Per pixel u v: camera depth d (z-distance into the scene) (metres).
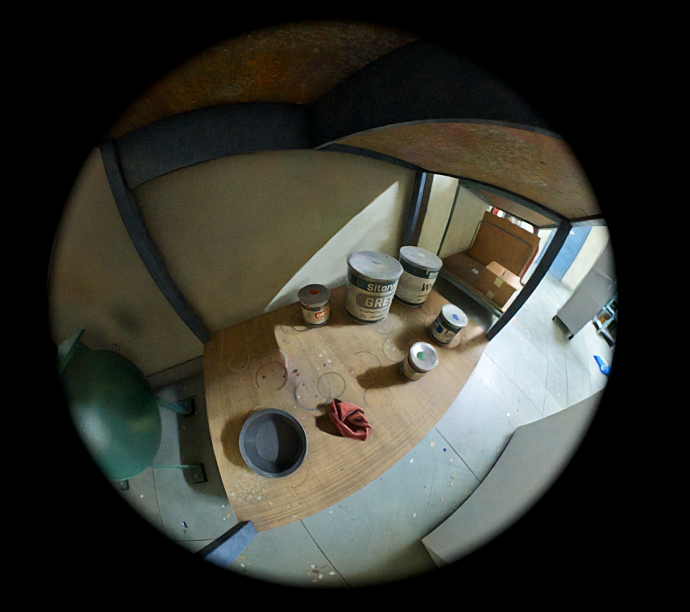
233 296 0.465
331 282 0.665
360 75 0.089
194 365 0.508
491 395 0.446
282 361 0.411
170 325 0.373
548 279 1.596
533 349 0.566
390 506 0.229
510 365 0.531
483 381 0.506
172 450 0.272
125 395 0.129
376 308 0.461
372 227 0.588
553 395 0.307
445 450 0.336
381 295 0.427
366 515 0.215
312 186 0.381
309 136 0.252
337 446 0.256
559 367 0.402
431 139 0.145
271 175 0.310
